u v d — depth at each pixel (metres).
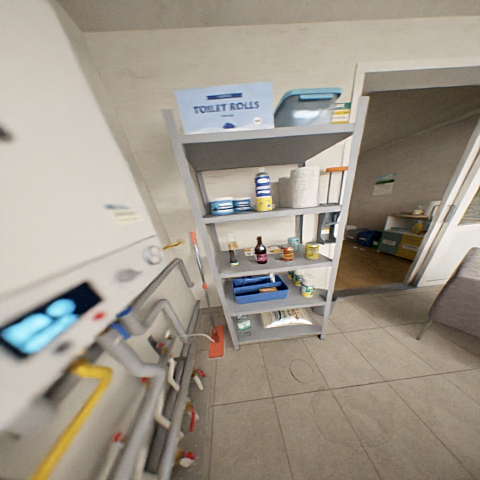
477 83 0.820
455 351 0.841
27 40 0.170
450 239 1.197
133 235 0.287
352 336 0.984
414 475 0.488
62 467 0.285
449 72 0.722
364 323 1.075
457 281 0.696
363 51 0.649
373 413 0.633
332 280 0.746
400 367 0.788
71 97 0.211
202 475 0.516
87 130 0.227
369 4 0.558
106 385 0.277
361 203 2.847
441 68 0.693
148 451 0.485
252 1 0.521
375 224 2.656
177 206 0.883
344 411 0.646
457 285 0.699
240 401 0.710
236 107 0.482
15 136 0.142
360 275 1.710
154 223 0.819
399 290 1.392
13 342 0.119
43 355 0.135
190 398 0.726
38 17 0.189
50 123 0.176
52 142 0.173
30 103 0.160
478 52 0.680
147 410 0.343
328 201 0.879
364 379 0.751
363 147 2.289
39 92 0.171
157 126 0.708
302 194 0.607
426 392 0.683
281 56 0.636
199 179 0.815
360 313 1.167
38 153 0.157
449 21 0.629
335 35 0.621
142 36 0.581
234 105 0.479
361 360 0.838
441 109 1.367
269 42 0.615
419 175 1.939
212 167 0.741
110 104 0.646
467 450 0.525
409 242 1.866
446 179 1.714
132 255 0.277
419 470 0.496
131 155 0.728
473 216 1.423
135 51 0.597
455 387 0.691
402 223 2.127
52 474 0.270
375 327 1.035
